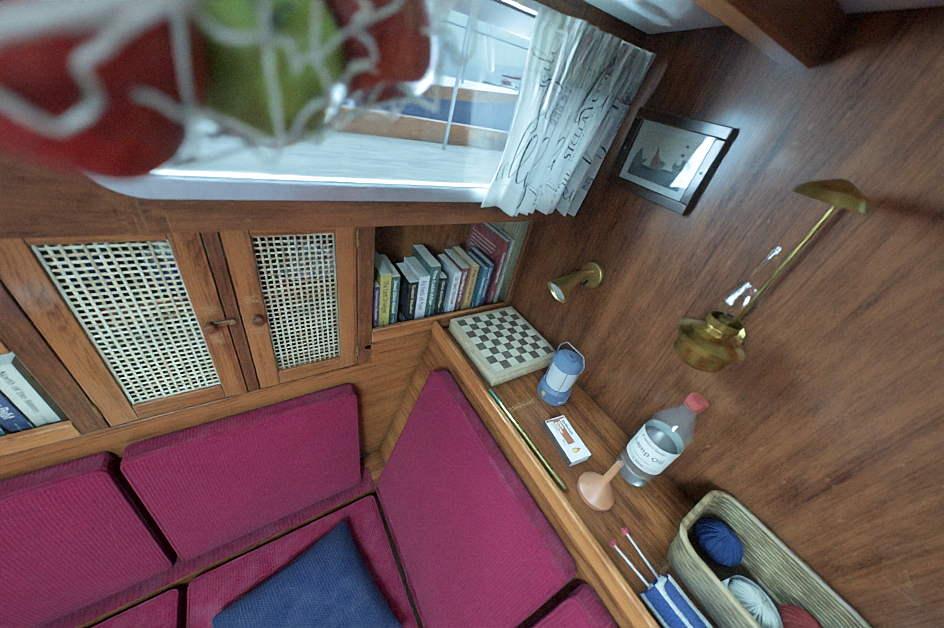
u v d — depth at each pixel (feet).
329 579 2.874
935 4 1.294
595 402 3.085
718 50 1.895
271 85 0.401
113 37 0.256
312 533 3.423
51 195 1.219
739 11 1.139
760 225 1.868
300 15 0.477
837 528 1.810
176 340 2.160
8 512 2.023
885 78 1.433
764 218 1.849
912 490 1.564
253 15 0.417
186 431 2.527
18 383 1.925
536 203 2.337
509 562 2.253
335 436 3.215
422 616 3.072
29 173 1.161
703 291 2.168
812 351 1.775
